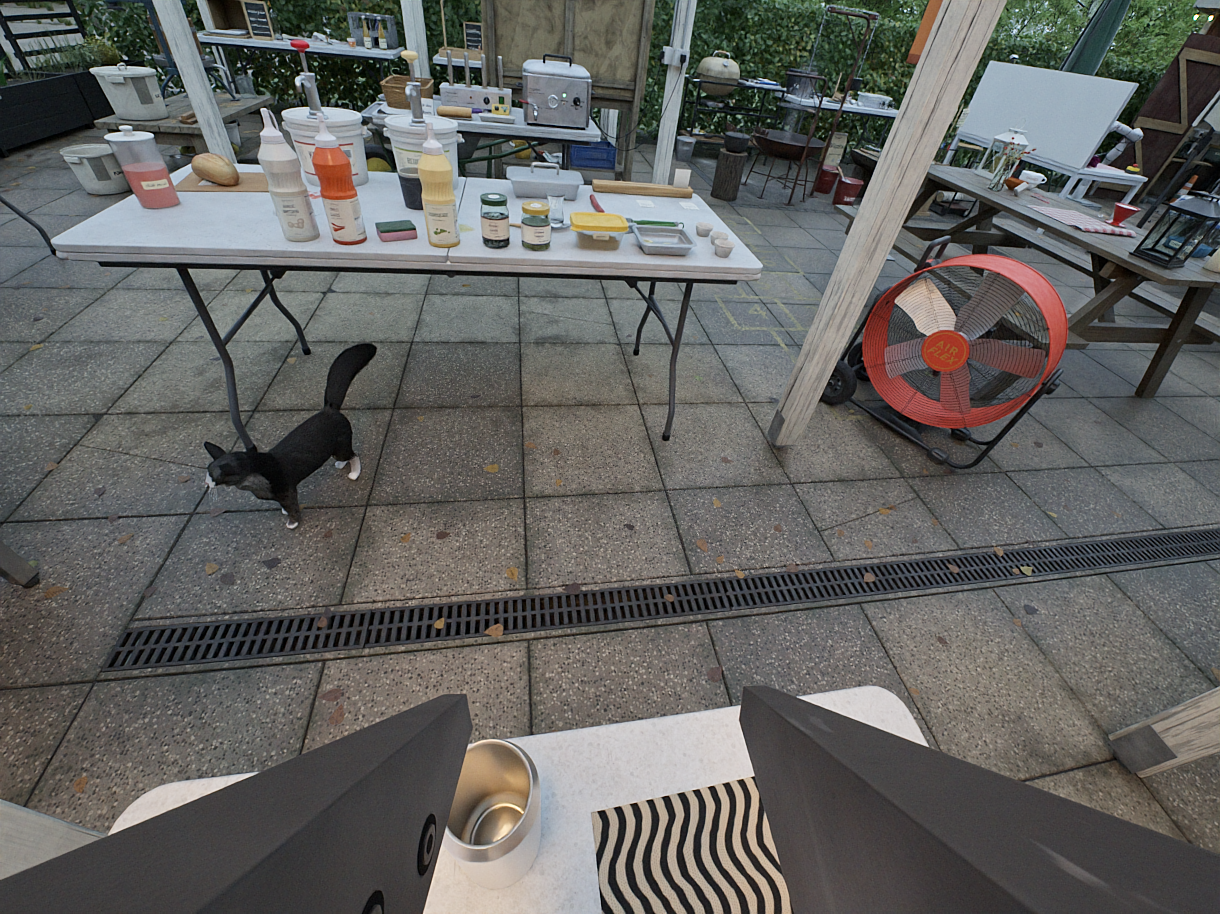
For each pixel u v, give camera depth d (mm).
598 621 1341
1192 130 6570
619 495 1695
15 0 4001
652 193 1871
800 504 1757
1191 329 2398
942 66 1109
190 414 1761
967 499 1874
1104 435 2324
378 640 1322
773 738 87
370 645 1224
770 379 2362
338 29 5122
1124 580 1651
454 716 96
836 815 63
